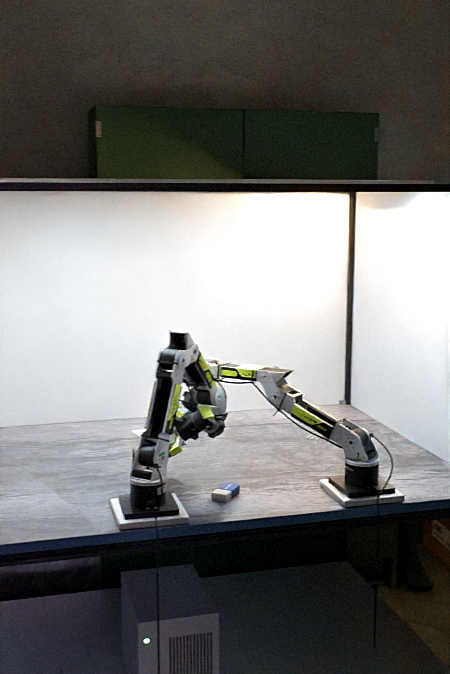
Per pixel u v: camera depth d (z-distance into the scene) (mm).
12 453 2744
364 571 3732
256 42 3725
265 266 3214
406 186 2164
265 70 3755
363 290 3215
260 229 3185
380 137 3941
